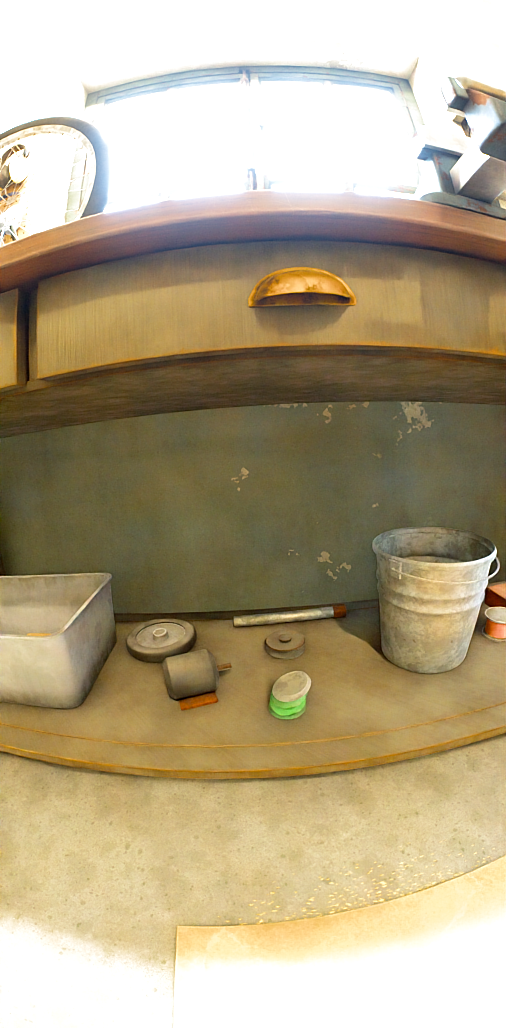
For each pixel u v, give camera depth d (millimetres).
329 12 508
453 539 723
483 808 448
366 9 487
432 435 922
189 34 552
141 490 938
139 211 239
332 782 585
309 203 241
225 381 453
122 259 286
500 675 560
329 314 305
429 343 311
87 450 911
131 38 535
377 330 308
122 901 328
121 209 237
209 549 977
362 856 414
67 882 340
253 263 292
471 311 303
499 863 327
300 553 984
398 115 811
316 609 867
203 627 866
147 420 900
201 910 331
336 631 808
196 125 822
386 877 367
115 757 451
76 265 283
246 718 547
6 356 302
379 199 240
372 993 175
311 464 934
